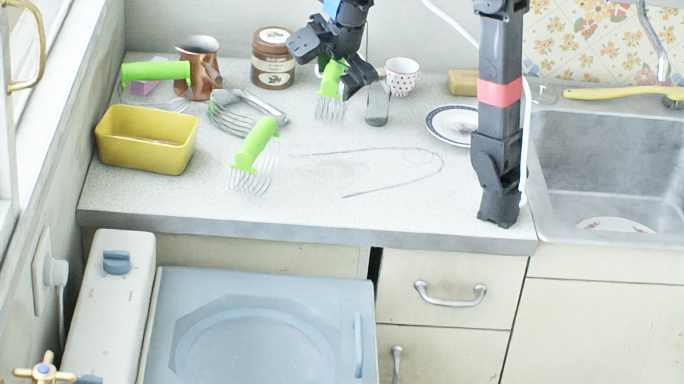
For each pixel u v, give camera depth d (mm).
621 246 1751
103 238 1639
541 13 2079
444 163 1878
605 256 1761
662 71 1839
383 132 1944
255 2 2066
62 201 1571
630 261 1767
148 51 2116
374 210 1746
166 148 1738
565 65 2138
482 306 1811
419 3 2071
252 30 2096
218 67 1986
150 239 1651
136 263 1599
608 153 2123
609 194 2164
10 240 1323
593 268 1773
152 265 1638
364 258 1777
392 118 1986
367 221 1720
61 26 1799
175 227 1698
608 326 1840
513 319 1845
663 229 2085
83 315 1494
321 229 1703
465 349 1860
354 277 1797
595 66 2140
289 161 1840
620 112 2090
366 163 1856
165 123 1828
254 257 1773
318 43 1792
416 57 2130
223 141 1873
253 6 2070
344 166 1843
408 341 1848
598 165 2135
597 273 1779
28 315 1375
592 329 1842
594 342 1858
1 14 1196
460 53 2127
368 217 1729
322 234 1708
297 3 2068
